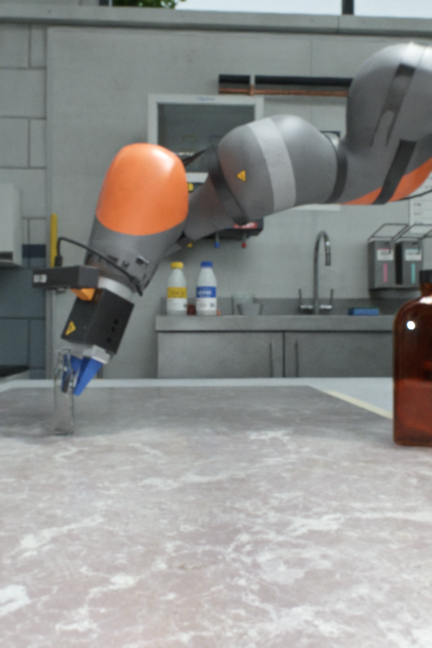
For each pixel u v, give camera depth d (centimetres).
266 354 200.7
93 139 251.2
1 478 52.5
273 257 255.7
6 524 40.0
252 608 27.9
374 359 203.0
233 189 79.7
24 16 245.7
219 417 89.6
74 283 69.0
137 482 51.1
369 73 77.3
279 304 253.8
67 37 250.9
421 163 82.7
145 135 252.6
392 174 82.5
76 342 76.4
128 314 77.4
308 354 201.6
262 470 55.5
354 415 91.7
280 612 27.5
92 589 30.0
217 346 199.6
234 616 27.1
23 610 27.7
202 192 87.2
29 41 251.1
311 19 253.3
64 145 250.4
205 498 46.3
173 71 253.7
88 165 251.0
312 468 56.3
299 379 162.8
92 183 251.0
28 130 250.7
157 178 76.6
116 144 251.8
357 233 258.1
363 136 81.3
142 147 78.6
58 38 250.7
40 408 100.0
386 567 32.8
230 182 79.6
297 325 199.2
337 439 71.4
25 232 250.0
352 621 26.7
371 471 55.1
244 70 255.6
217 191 80.6
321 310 250.1
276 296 255.6
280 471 55.1
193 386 139.6
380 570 32.3
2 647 24.5
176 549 35.5
